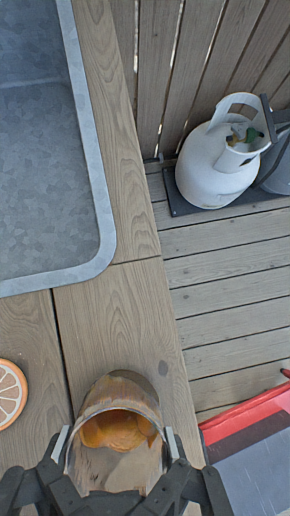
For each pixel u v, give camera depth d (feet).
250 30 2.072
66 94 1.588
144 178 1.019
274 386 3.790
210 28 1.987
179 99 2.705
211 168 2.849
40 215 1.511
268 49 2.294
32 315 0.944
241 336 3.885
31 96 1.572
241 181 2.944
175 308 3.797
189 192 3.263
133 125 1.036
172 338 0.969
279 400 3.289
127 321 0.964
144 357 0.956
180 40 2.036
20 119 1.554
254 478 2.865
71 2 1.066
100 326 0.956
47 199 1.522
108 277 0.974
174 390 0.953
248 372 3.783
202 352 3.766
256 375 3.787
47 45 1.393
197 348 3.767
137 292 0.976
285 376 3.702
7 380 0.895
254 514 2.831
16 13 1.225
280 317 3.890
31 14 1.241
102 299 0.965
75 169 1.549
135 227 0.999
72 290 0.961
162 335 0.968
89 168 0.997
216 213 3.971
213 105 2.915
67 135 1.565
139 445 0.849
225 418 3.280
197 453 0.938
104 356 0.947
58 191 1.530
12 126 1.547
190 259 3.879
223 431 3.210
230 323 3.832
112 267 0.978
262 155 3.222
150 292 0.979
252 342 3.828
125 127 1.033
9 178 1.518
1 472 0.890
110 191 1.005
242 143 2.804
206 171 2.884
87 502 0.474
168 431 0.690
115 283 0.974
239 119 2.804
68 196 1.532
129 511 0.462
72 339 0.945
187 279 3.849
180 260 3.867
